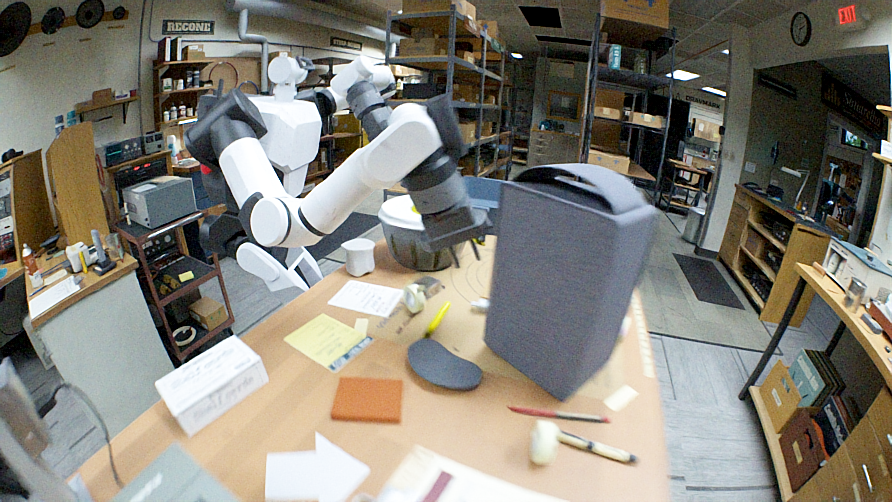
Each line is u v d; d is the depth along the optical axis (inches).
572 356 17.27
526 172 18.37
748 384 50.81
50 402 6.39
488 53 159.60
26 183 32.49
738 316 83.17
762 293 84.86
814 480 19.07
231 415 15.78
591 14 137.32
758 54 78.78
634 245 15.91
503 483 13.76
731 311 86.10
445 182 19.38
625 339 24.39
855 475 10.88
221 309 64.27
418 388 19.77
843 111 67.70
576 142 250.66
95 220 41.63
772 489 29.88
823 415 27.79
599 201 16.25
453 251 23.58
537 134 259.99
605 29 82.75
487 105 134.82
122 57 62.40
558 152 259.22
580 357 16.78
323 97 38.02
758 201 94.39
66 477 21.52
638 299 30.02
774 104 88.79
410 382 20.20
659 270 113.03
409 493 12.96
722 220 118.36
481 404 18.77
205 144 20.90
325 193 19.12
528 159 270.66
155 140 72.46
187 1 76.42
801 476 24.03
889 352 13.85
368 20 182.44
